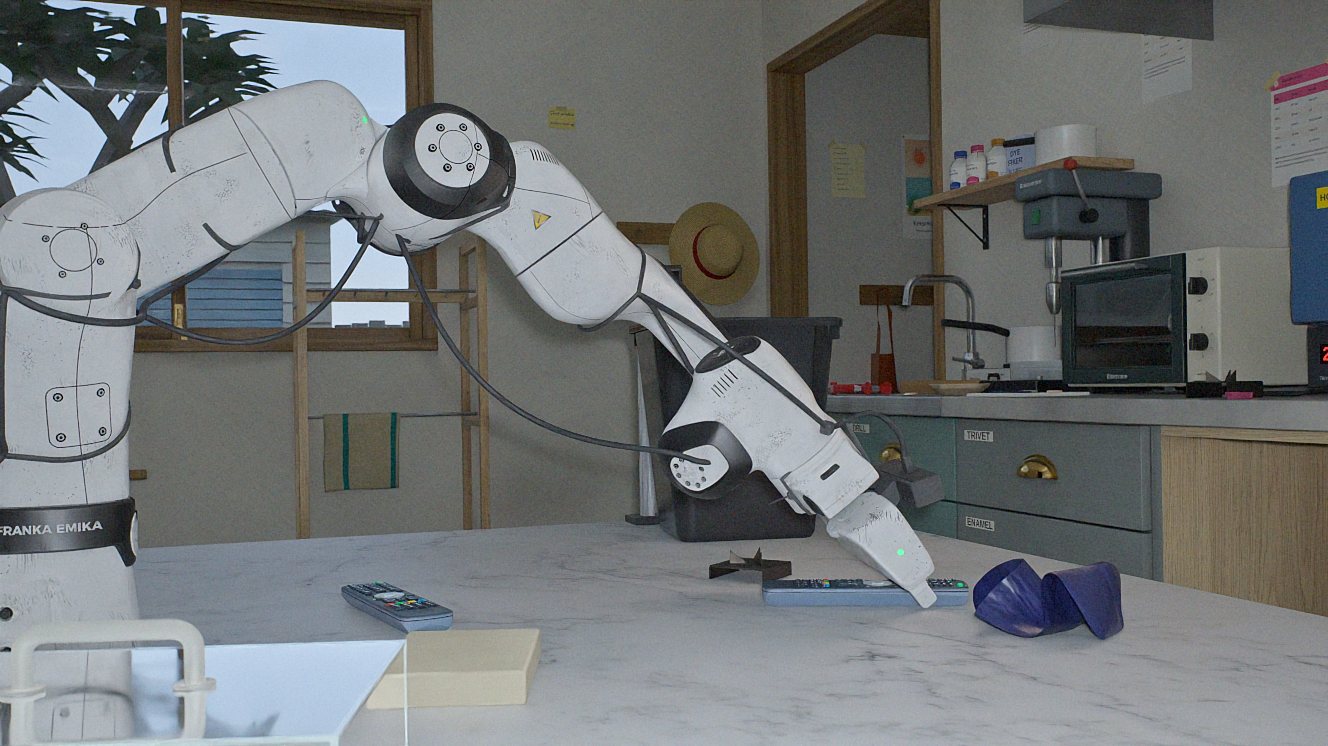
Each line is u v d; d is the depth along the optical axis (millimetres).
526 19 4282
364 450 3758
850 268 4705
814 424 1158
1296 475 1867
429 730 796
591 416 4354
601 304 1173
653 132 4438
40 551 922
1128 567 1825
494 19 4244
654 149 4439
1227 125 2425
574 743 762
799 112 4525
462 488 4199
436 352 4171
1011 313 3116
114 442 958
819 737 766
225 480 3942
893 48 4773
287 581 1421
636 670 952
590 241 1152
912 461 2413
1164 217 2594
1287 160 2286
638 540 1739
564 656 1005
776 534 1723
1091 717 802
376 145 1097
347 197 1110
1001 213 3151
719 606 1218
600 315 1191
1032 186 2497
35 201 873
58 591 914
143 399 3862
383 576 1446
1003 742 750
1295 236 1794
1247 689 867
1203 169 2487
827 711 826
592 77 4362
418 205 1055
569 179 1165
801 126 4527
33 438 923
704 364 1167
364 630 1127
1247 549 1835
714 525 1704
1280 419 1516
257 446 3975
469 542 1747
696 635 1080
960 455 2250
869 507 1155
